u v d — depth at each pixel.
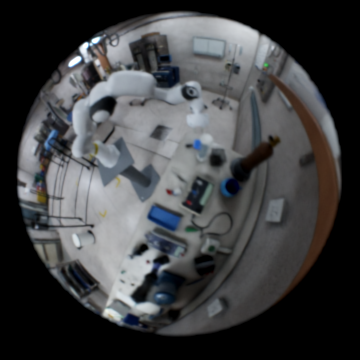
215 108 2.000
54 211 1.359
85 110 0.212
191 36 0.694
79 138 0.341
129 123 1.991
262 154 0.326
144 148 1.722
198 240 0.465
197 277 0.378
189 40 0.836
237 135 1.520
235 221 0.481
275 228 0.236
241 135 1.270
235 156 0.606
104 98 0.199
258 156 0.355
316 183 0.096
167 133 1.794
